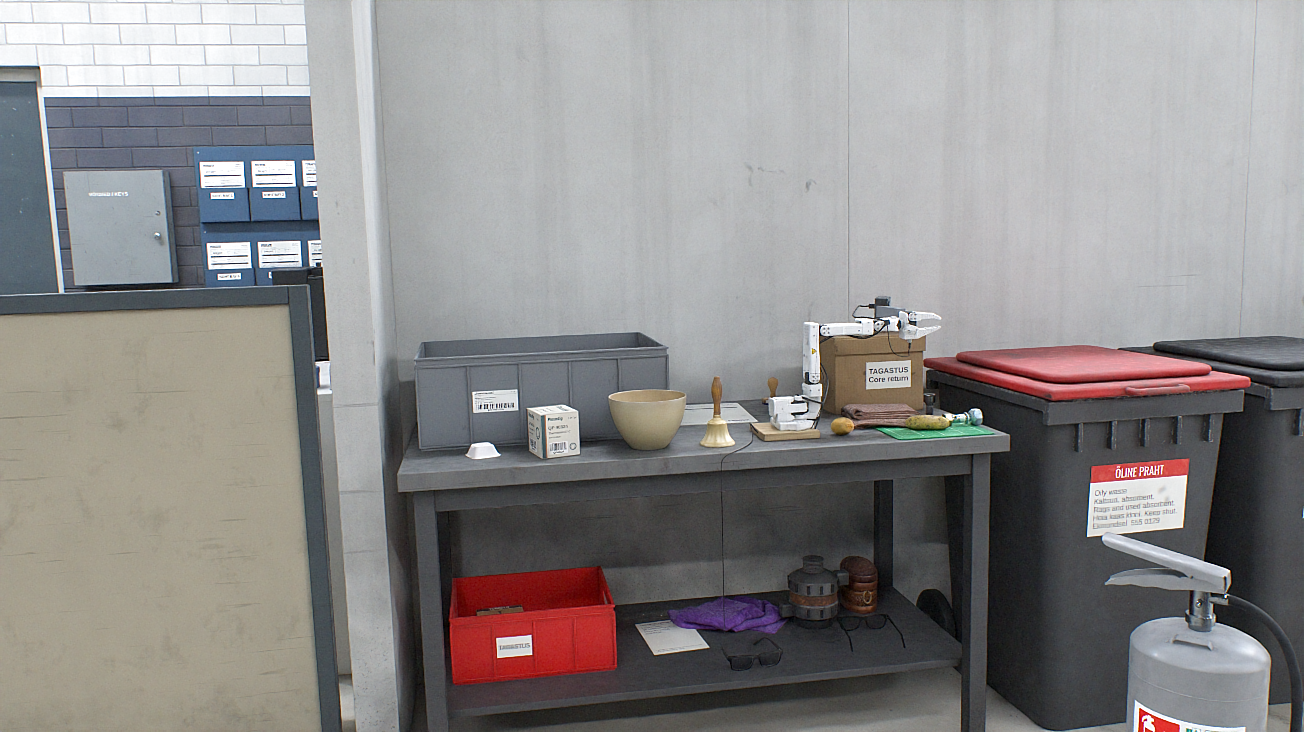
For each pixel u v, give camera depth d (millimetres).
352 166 2187
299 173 5131
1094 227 3094
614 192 2835
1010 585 2622
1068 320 3120
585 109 2792
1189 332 3196
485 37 2723
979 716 2448
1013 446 2535
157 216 4956
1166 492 2466
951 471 2360
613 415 2263
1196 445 2461
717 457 2212
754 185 2900
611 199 2836
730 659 2423
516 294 2826
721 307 2930
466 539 2892
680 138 2847
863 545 3102
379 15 2671
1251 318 3226
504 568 2922
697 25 2814
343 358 2236
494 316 2824
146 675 2226
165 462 2175
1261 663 1547
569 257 2838
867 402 2649
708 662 2490
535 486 2198
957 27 2940
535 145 2782
